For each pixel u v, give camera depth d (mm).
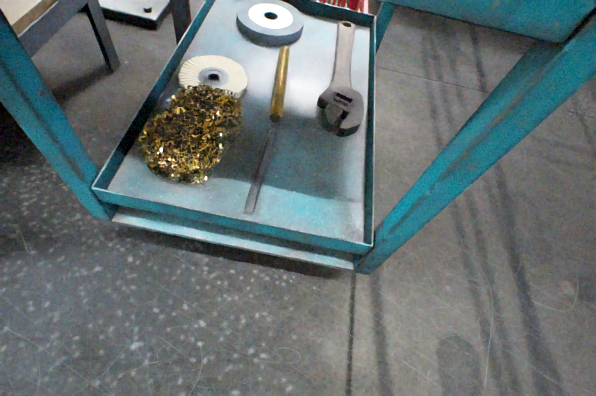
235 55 637
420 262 680
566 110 1064
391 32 1162
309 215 466
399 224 361
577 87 196
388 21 725
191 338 538
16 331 507
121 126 753
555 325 649
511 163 886
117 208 490
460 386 561
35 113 297
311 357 550
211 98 461
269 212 459
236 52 643
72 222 614
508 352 606
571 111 1065
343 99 588
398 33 1166
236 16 711
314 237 423
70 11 647
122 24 956
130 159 471
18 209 611
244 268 616
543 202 826
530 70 202
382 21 727
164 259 602
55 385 478
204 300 574
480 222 761
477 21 174
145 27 965
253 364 532
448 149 283
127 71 853
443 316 624
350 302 612
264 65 634
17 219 601
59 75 810
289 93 601
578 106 1088
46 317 523
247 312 574
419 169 823
